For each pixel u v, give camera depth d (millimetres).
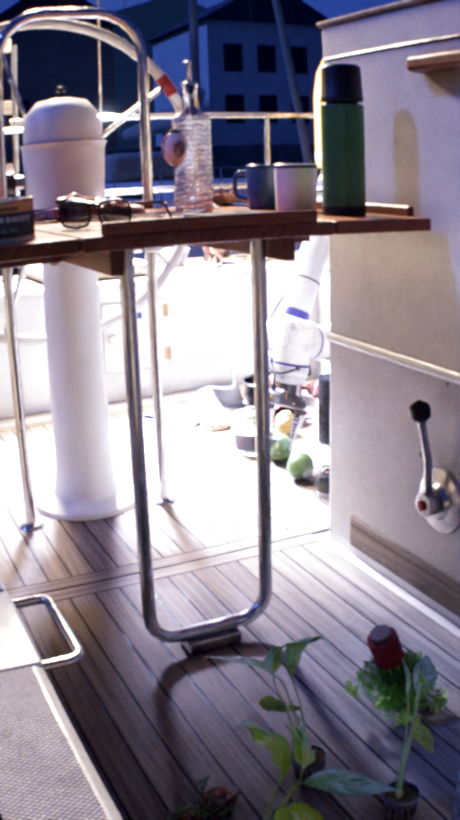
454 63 1212
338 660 1418
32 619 1584
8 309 1859
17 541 1933
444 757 1143
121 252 1207
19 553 1870
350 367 1733
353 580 1699
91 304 1992
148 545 1382
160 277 2309
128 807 1074
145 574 1394
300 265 2507
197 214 1361
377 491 1707
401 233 1503
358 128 1387
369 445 1710
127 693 1345
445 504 1475
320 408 2494
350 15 1504
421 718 1240
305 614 1577
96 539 1939
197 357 3178
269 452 1437
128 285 1263
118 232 1159
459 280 1378
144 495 1358
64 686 1365
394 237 1525
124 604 1638
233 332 3215
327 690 1333
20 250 1110
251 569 1767
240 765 1159
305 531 1941
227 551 1856
